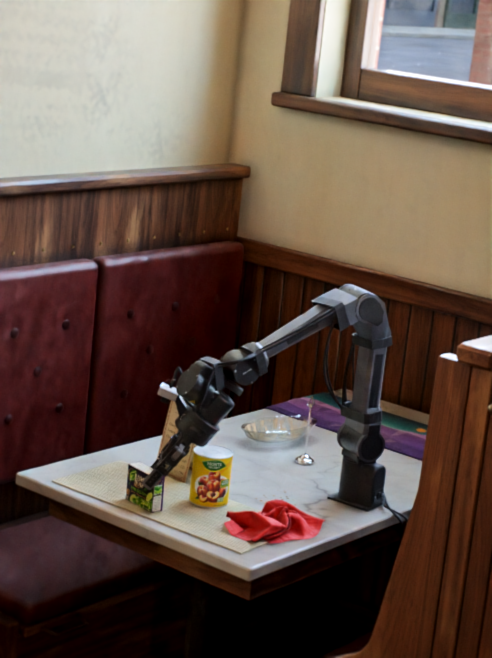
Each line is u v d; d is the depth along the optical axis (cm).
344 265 387.6
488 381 234.2
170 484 308.8
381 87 388.8
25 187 341.9
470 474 238.2
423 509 244.5
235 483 314.2
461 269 368.8
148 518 290.1
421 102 382.0
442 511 242.3
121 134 376.0
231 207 403.2
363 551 307.9
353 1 390.7
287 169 397.8
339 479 323.1
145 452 327.4
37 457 359.5
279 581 287.0
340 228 389.6
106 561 339.3
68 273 353.6
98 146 370.8
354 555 305.6
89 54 361.6
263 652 385.7
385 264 382.3
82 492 299.5
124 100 374.1
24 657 317.3
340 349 393.7
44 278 347.9
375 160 380.4
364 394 304.1
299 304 400.2
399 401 384.5
